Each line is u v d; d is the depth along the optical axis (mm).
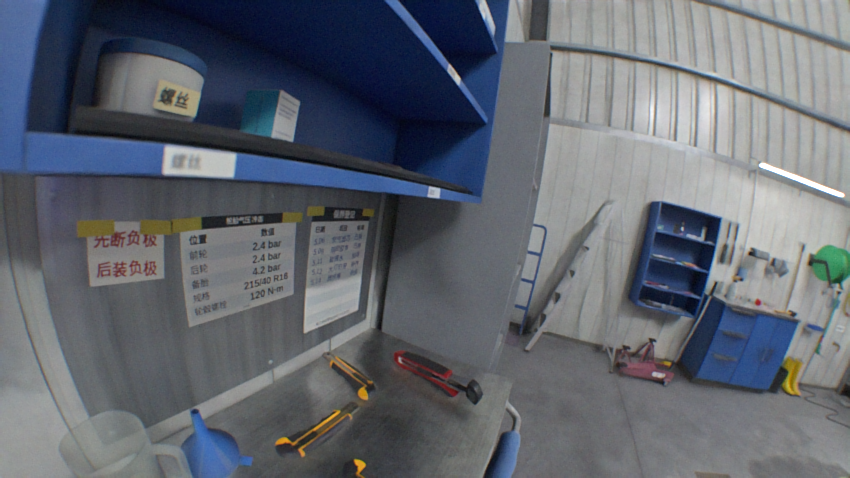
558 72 2549
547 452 1213
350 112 494
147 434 241
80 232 159
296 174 158
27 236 114
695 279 2035
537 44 567
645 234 2269
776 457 715
